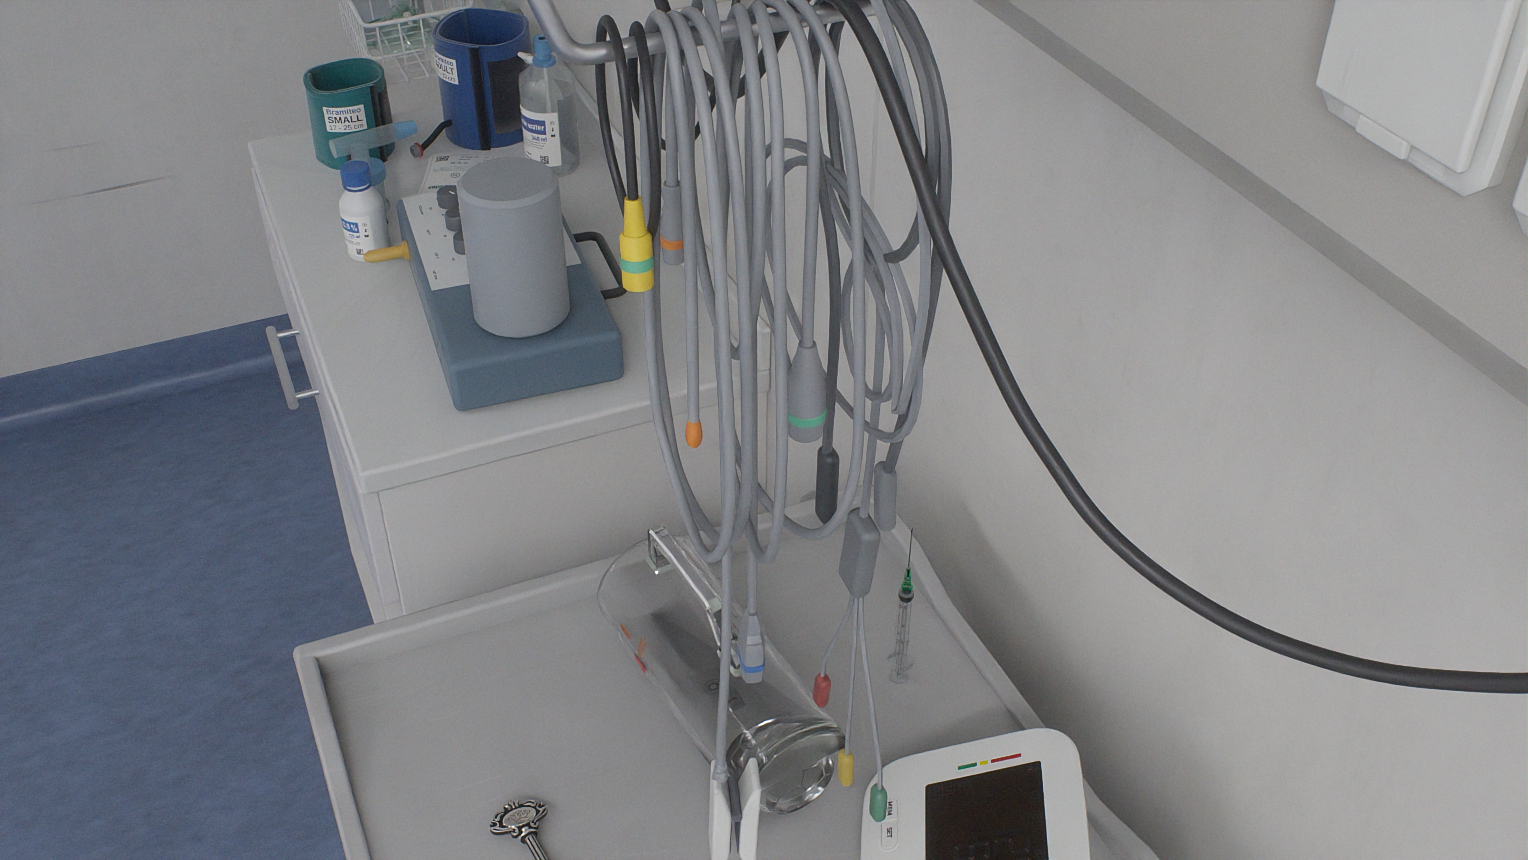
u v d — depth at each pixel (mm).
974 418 1107
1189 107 625
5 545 2536
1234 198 767
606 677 997
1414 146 495
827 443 708
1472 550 671
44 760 2171
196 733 2214
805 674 999
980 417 1098
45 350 2756
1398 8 486
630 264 556
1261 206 640
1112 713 1022
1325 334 728
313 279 1629
